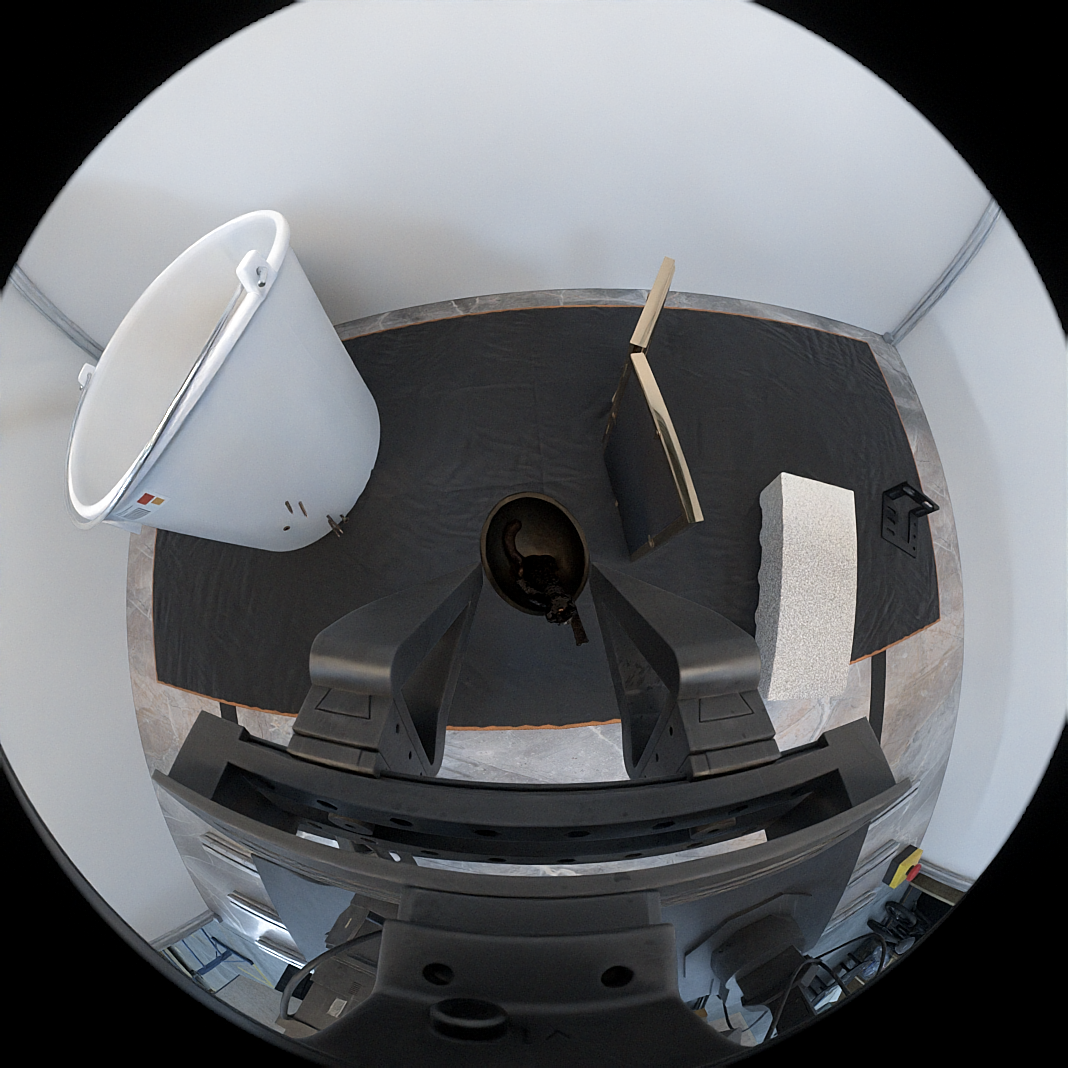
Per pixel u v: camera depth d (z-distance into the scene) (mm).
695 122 196
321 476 338
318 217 301
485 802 53
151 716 377
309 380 266
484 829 50
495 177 296
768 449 420
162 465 167
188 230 224
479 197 323
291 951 258
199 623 409
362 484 423
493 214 351
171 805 337
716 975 185
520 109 206
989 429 249
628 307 476
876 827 275
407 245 381
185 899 225
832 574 319
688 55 103
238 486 245
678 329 465
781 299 458
